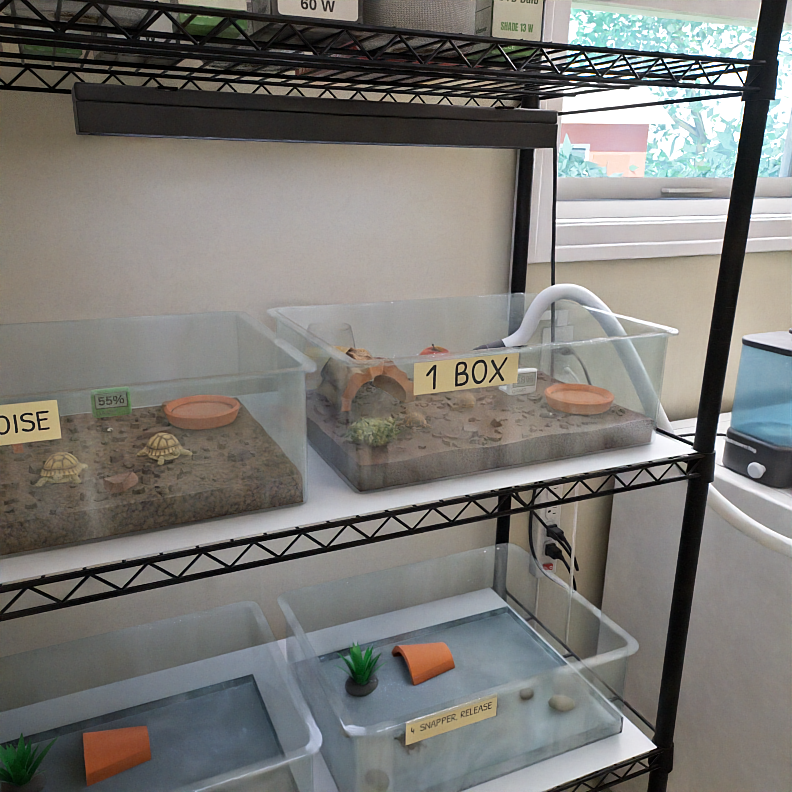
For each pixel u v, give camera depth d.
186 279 1.080
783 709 1.203
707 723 1.357
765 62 0.793
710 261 1.499
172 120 0.796
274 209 1.106
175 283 1.076
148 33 0.644
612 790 1.637
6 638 1.116
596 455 0.906
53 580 0.628
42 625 1.134
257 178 1.083
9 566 0.639
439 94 1.126
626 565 1.508
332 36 0.662
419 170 1.185
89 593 1.150
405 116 0.903
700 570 1.328
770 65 0.794
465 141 0.944
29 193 0.970
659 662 1.452
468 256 1.265
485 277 1.290
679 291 1.487
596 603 1.637
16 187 0.962
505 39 0.664
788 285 1.611
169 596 1.207
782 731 1.210
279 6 0.639
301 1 0.644
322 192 1.129
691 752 1.403
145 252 1.047
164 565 1.189
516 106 1.225
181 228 1.058
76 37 0.529
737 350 1.602
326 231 1.148
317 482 0.815
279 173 1.094
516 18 0.765
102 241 1.021
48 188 0.977
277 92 1.063
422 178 1.191
